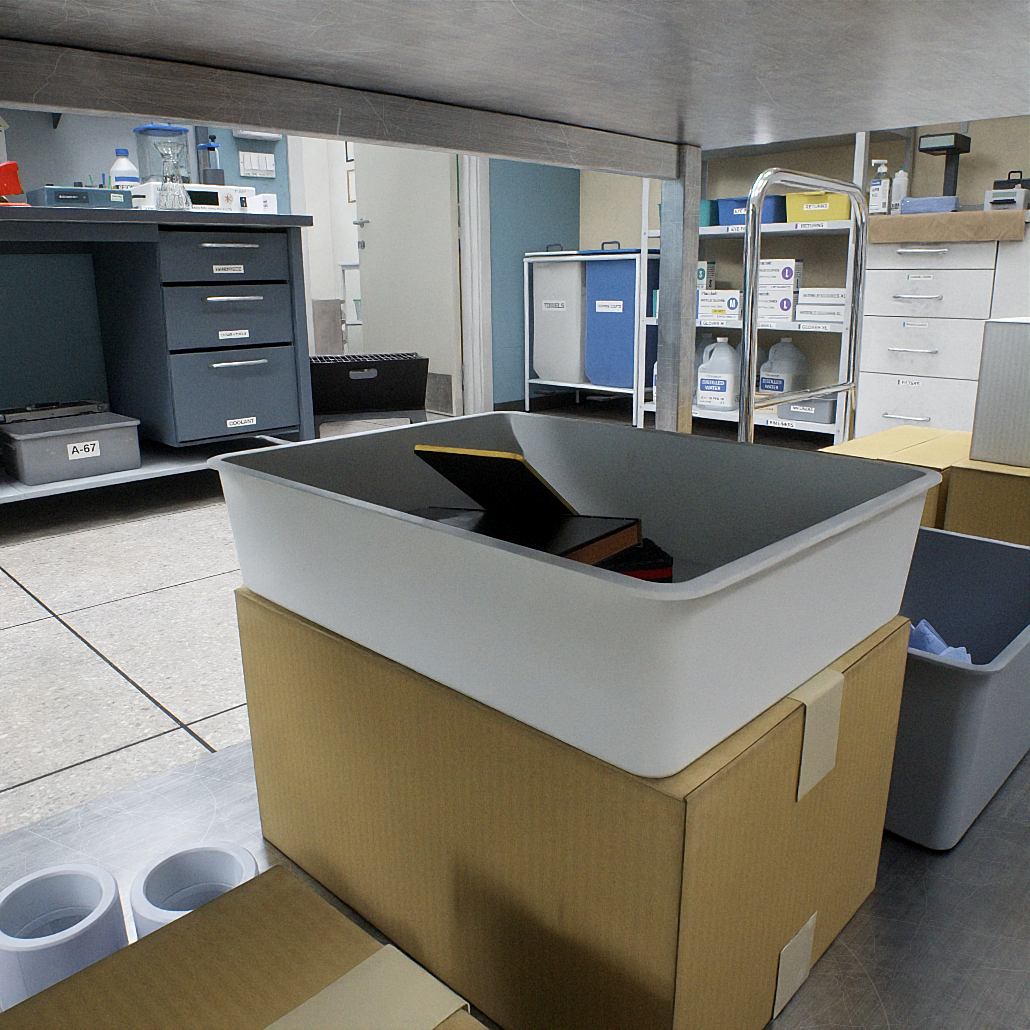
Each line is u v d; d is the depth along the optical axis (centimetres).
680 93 82.4
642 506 71.2
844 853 55.0
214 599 190.8
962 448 136.3
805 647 45.5
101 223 232.1
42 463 241.6
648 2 54.9
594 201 450.2
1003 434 117.3
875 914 60.0
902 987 53.4
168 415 262.7
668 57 68.8
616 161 105.4
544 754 43.3
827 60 69.3
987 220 262.8
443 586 44.9
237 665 157.4
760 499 63.4
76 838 69.3
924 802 65.8
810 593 44.1
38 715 138.7
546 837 44.4
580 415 446.4
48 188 220.6
